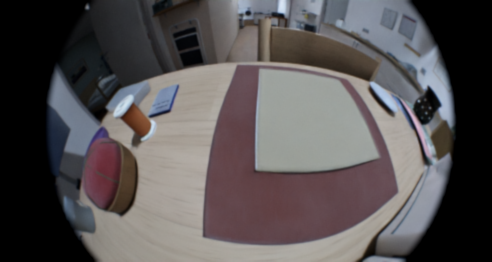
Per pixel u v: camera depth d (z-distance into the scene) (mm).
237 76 141
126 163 55
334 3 1218
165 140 89
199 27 801
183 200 62
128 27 418
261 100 112
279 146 84
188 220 54
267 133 90
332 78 150
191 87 134
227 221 55
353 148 79
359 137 85
